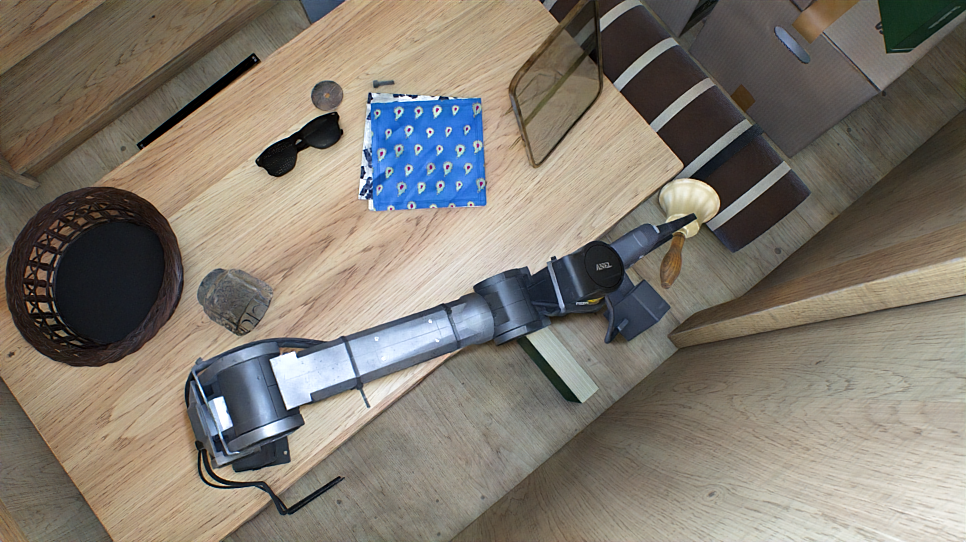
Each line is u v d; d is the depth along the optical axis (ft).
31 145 4.718
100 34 4.845
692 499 2.069
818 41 3.968
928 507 1.211
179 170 3.525
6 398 3.816
